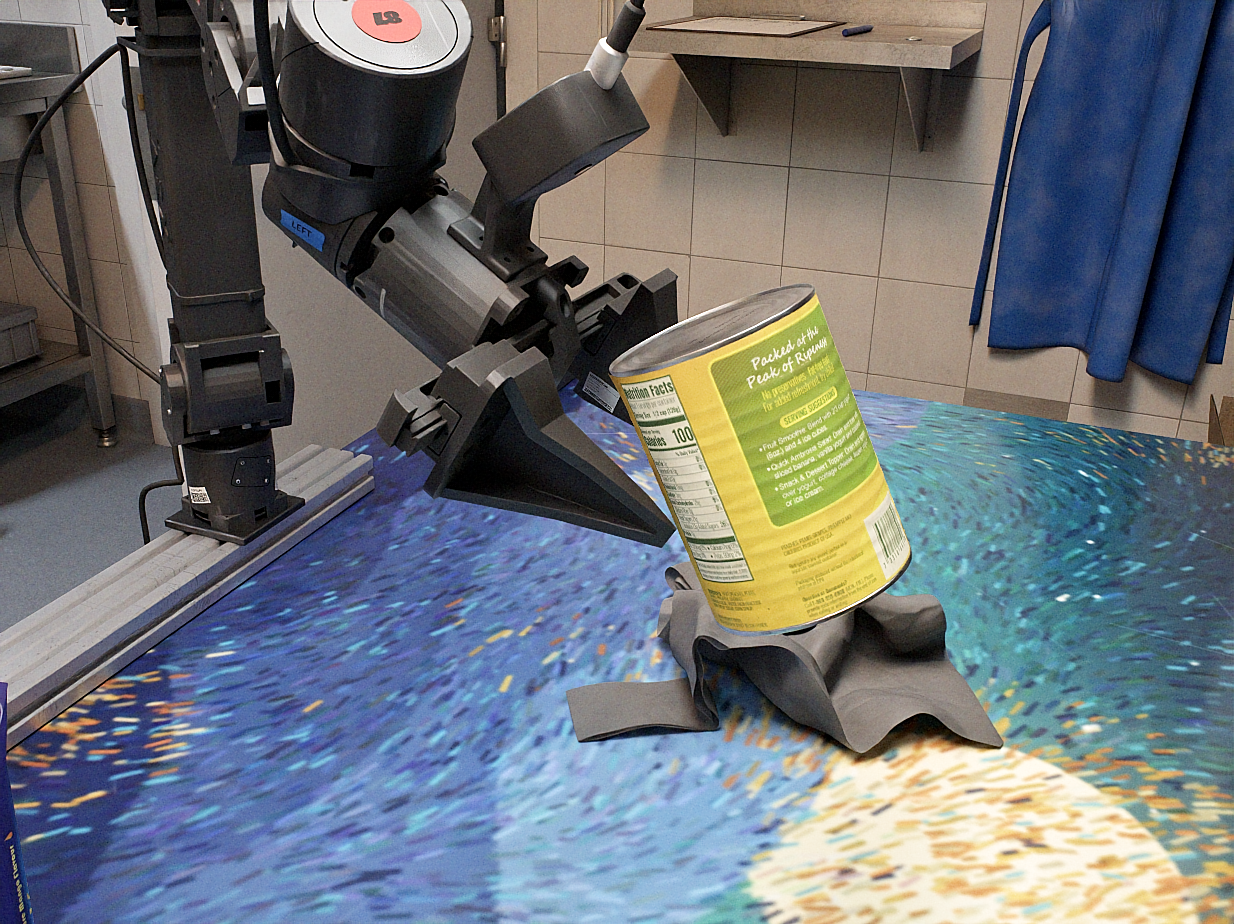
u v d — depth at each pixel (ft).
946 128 6.594
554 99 1.253
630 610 2.639
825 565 1.288
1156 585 2.778
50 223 9.465
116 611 2.434
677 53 5.828
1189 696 2.375
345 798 2.059
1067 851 1.969
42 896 1.842
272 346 2.525
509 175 1.312
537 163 1.289
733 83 6.948
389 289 1.439
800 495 1.270
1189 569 2.851
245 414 2.568
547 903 1.846
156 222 2.508
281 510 2.795
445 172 7.035
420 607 2.636
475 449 1.361
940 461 3.408
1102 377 6.294
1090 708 2.333
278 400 2.613
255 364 2.545
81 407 10.107
